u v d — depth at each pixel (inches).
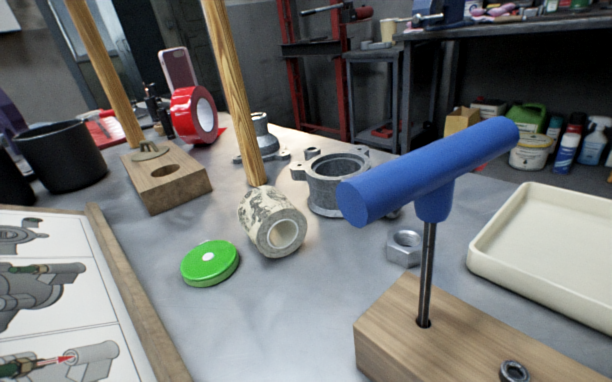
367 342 5.91
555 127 63.74
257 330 8.06
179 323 8.63
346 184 3.62
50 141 16.47
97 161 18.71
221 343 7.88
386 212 3.67
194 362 7.54
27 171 21.31
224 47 11.94
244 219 10.39
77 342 7.09
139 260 11.41
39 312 7.60
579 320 6.91
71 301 8.34
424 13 48.30
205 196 15.11
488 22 50.18
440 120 87.73
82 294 8.76
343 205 3.86
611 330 6.49
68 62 73.20
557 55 62.73
